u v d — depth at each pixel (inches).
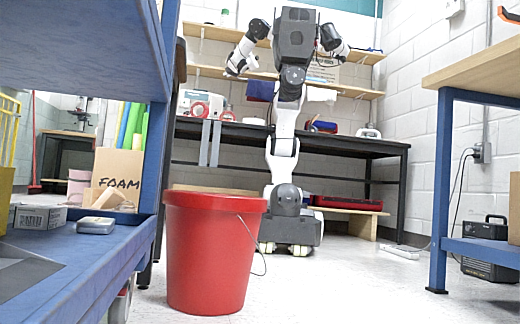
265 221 66.83
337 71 124.55
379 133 115.55
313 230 66.98
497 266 58.70
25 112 161.16
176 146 112.95
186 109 105.31
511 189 46.70
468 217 79.44
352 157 120.78
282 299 40.05
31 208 25.16
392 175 112.20
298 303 39.09
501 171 72.06
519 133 68.86
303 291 44.09
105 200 69.00
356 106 122.24
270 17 121.52
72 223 29.95
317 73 123.04
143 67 22.33
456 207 83.42
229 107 114.90
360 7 128.04
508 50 38.43
